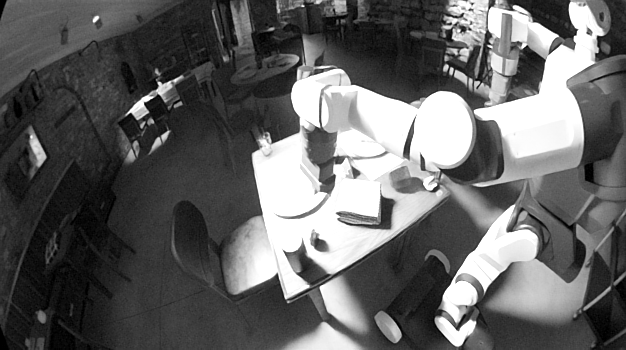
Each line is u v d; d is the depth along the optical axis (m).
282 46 3.112
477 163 0.193
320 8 7.566
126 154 3.224
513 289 1.016
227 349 1.036
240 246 1.070
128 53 3.530
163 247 1.602
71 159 1.506
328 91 0.314
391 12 5.377
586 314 0.475
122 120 2.438
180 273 1.418
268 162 1.080
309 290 0.640
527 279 1.016
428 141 0.220
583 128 0.098
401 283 1.277
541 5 1.579
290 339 1.100
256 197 1.971
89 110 1.995
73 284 0.792
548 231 0.315
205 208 1.929
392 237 0.715
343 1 6.409
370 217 0.726
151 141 3.389
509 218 0.465
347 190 0.799
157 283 1.330
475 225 1.460
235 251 1.051
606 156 0.081
